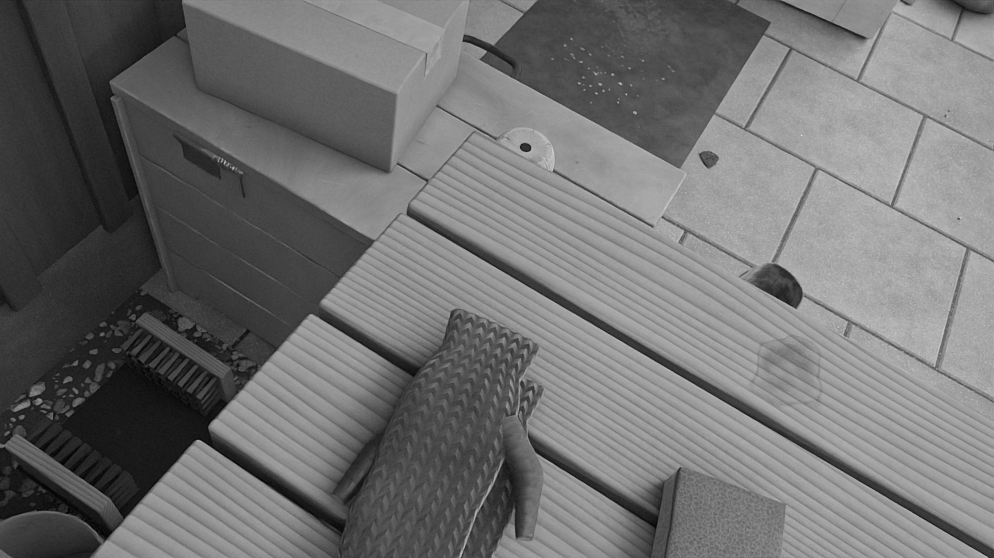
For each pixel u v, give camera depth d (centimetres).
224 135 93.8
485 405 39.6
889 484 45.2
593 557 39.9
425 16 91.9
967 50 212.7
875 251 166.3
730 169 172.0
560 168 100.4
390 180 94.5
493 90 105.9
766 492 43.5
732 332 49.0
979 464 46.9
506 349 41.7
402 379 43.3
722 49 193.4
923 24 215.9
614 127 171.9
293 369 42.5
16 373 115.3
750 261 158.8
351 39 87.6
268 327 124.1
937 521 45.0
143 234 125.1
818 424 46.5
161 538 36.8
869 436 46.6
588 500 41.5
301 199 91.4
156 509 37.5
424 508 36.9
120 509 110.6
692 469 43.5
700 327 48.7
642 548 40.6
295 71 87.6
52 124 96.2
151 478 113.6
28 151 95.1
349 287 45.9
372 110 87.7
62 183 103.0
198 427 118.8
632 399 45.2
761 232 163.6
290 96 90.9
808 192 172.6
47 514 91.1
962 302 162.9
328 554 37.7
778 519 40.2
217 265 117.5
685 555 38.3
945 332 158.1
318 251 98.7
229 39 87.8
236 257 112.2
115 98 96.8
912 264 166.2
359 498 36.8
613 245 51.1
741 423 45.6
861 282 160.9
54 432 107.2
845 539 42.8
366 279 46.4
